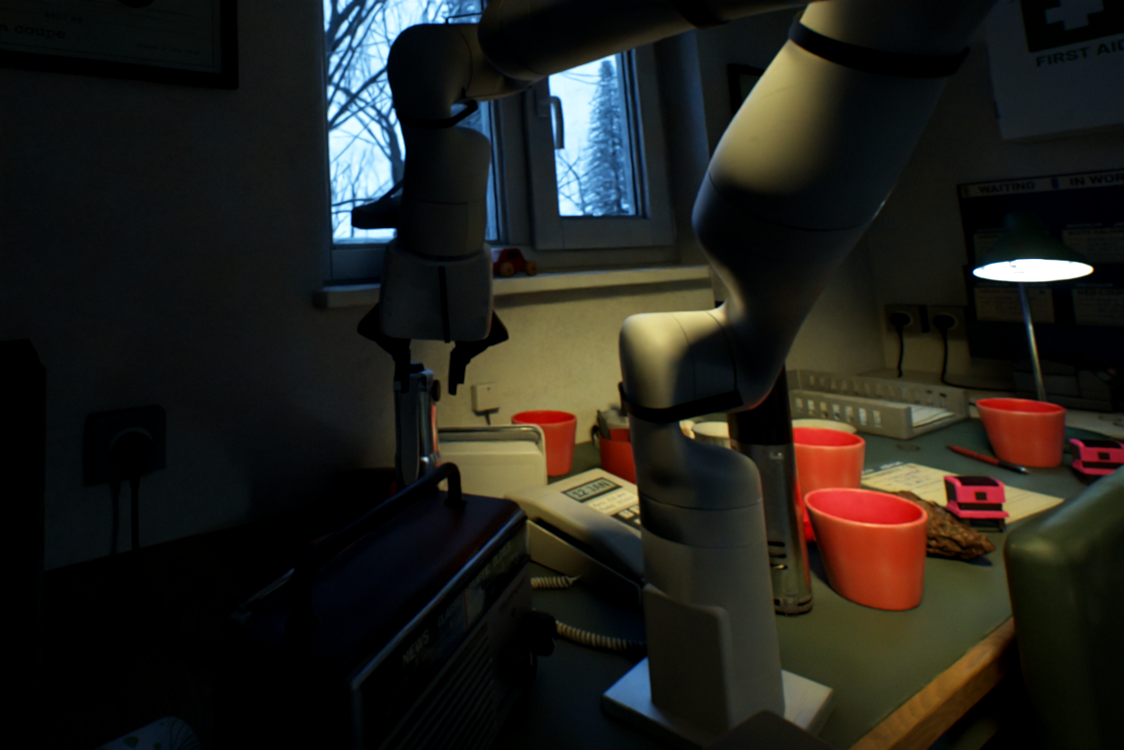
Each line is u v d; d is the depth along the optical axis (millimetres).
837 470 890
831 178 343
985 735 584
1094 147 1549
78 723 531
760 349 481
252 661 368
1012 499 899
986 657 569
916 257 1845
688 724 483
